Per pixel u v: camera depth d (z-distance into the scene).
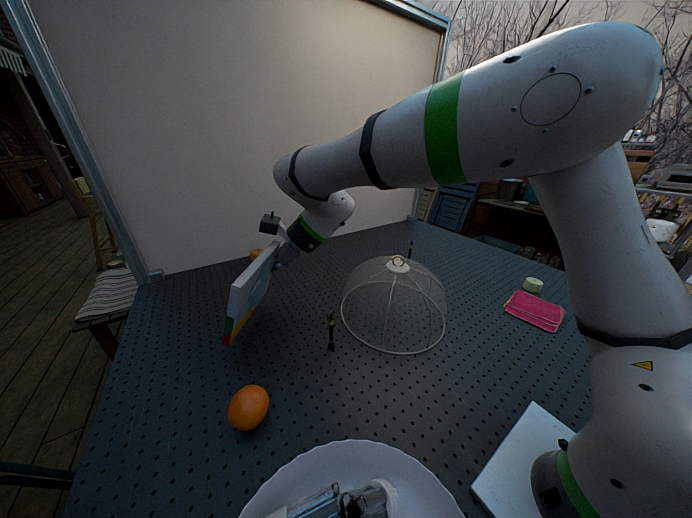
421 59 1.126
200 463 0.370
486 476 0.351
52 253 2.590
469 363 0.549
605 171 0.288
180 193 0.804
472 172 0.241
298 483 0.336
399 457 0.340
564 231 0.340
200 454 0.381
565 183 0.312
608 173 0.287
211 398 0.464
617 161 0.285
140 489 0.340
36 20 0.513
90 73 0.590
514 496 0.331
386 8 0.936
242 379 0.503
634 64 0.147
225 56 0.724
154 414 0.435
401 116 0.259
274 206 1.014
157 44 0.634
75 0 0.534
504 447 0.385
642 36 0.148
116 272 1.365
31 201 3.905
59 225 3.429
